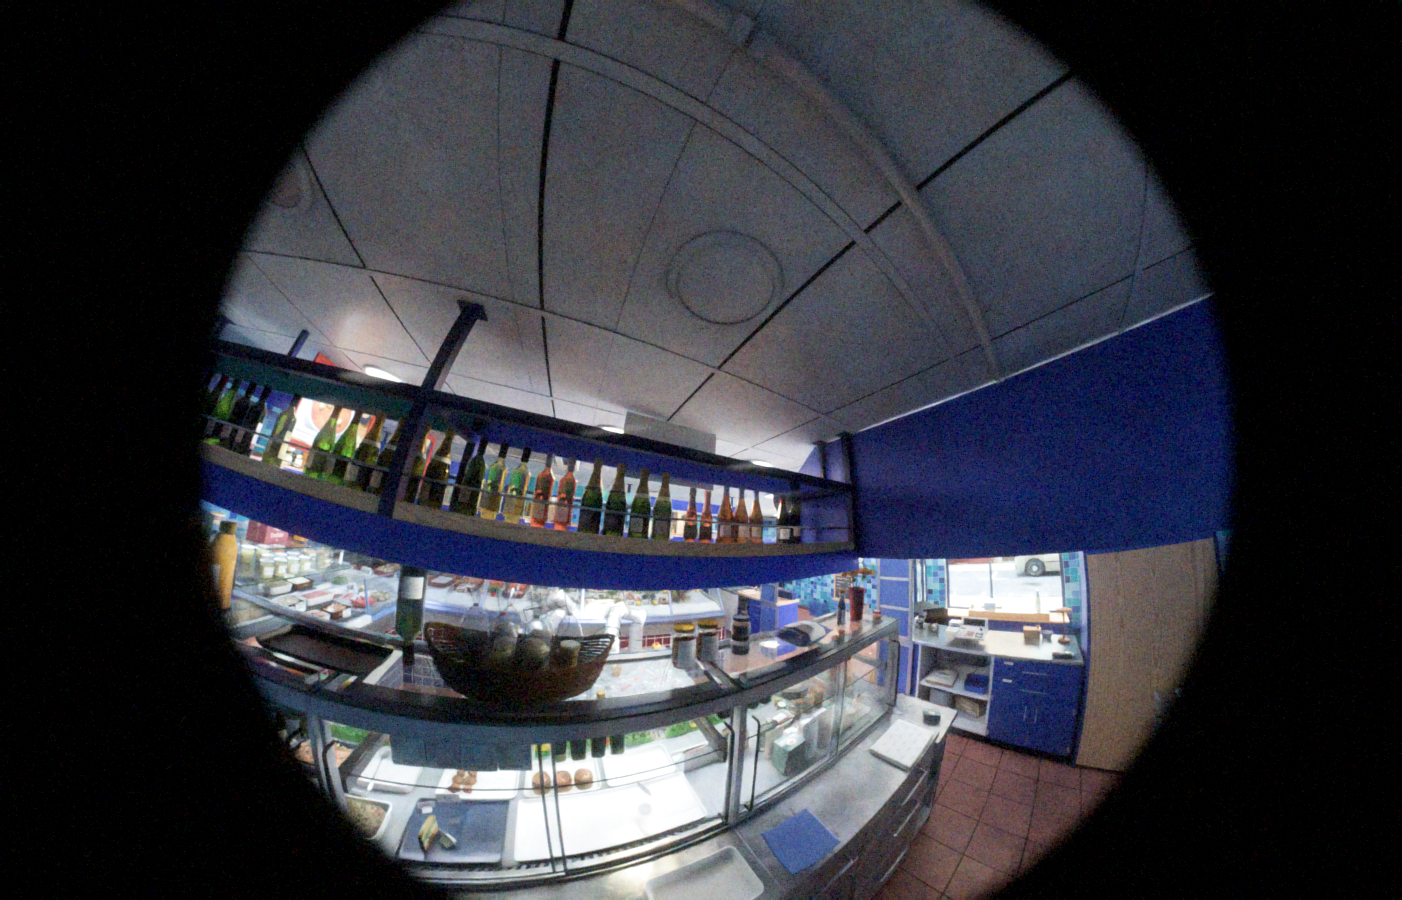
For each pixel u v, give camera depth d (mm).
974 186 245
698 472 1318
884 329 630
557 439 1003
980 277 403
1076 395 476
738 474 1443
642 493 1036
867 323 621
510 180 288
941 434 919
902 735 719
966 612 2880
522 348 766
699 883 237
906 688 1705
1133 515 293
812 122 232
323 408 619
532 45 110
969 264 385
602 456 1089
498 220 354
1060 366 522
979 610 2619
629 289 570
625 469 1048
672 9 102
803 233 417
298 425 484
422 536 396
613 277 534
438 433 1696
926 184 276
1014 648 1204
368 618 921
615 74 171
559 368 891
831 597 5381
